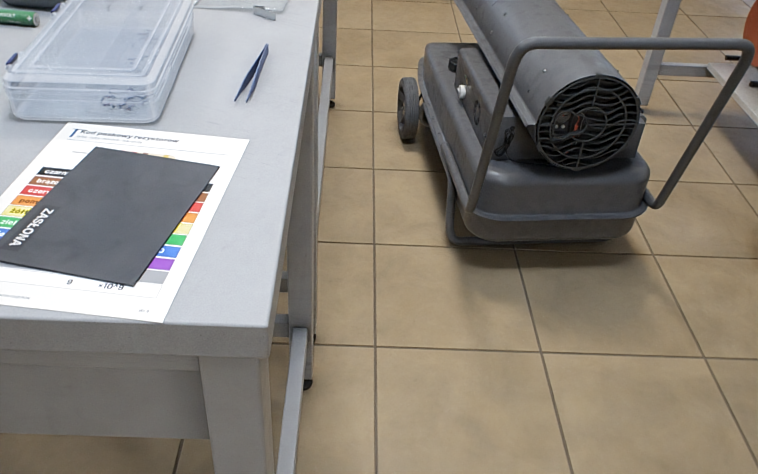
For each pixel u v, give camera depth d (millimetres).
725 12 3061
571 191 1465
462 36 2707
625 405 1330
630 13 2994
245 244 466
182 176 521
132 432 579
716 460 1242
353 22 2764
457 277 1596
